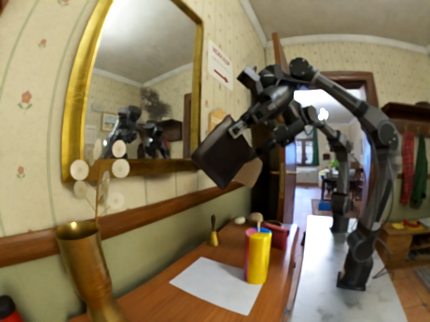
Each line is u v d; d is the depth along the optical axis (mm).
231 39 972
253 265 394
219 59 827
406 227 1015
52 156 226
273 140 486
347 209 640
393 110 1195
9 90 112
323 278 376
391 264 984
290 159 1257
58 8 140
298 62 354
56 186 235
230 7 955
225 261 519
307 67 346
